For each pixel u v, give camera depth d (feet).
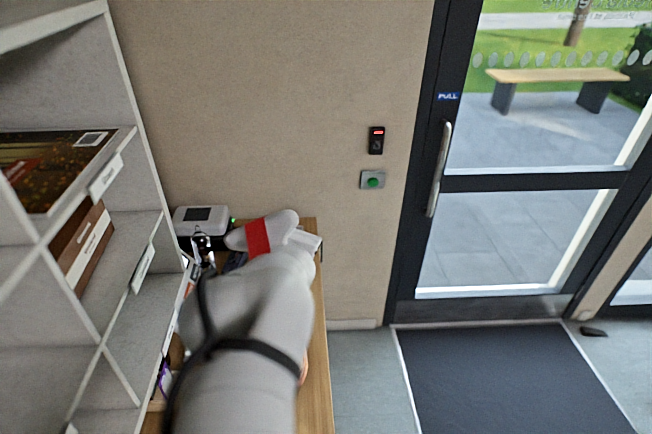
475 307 6.863
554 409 5.794
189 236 4.410
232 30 3.900
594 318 7.184
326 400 3.072
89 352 1.374
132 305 2.197
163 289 2.297
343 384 6.176
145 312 2.155
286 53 4.059
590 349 6.645
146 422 2.938
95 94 1.693
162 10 3.762
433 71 4.236
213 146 4.704
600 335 6.836
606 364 6.409
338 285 6.349
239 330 0.975
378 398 5.980
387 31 3.957
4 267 1.013
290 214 1.557
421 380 6.203
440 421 5.668
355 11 3.831
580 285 6.601
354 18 3.870
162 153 4.738
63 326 1.322
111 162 1.500
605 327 7.016
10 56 1.582
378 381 6.212
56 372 1.310
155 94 4.279
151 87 4.229
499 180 5.179
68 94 1.689
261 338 0.867
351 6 3.801
